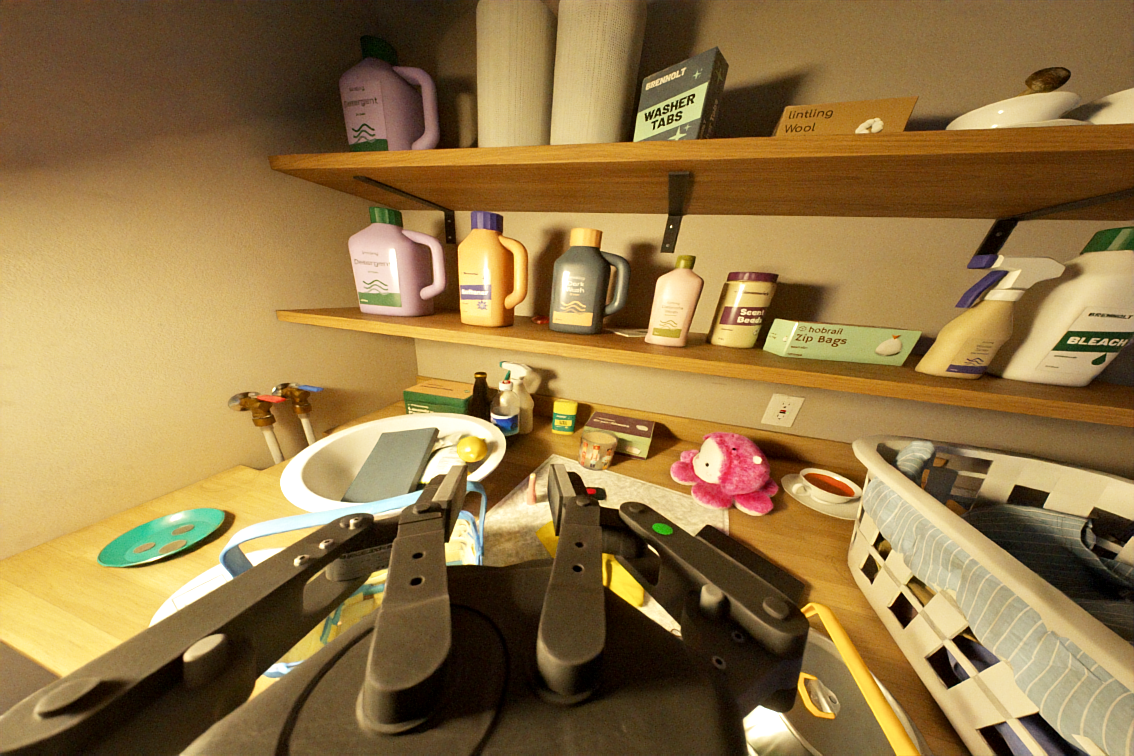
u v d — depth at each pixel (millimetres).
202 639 55
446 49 667
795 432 792
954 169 373
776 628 64
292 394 652
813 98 551
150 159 440
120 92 406
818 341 488
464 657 55
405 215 840
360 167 519
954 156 342
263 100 537
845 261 629
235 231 541
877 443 460
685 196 547
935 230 576
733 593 73
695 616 72
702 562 83
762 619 66
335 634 338
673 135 447
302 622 74
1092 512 674
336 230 698
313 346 707
